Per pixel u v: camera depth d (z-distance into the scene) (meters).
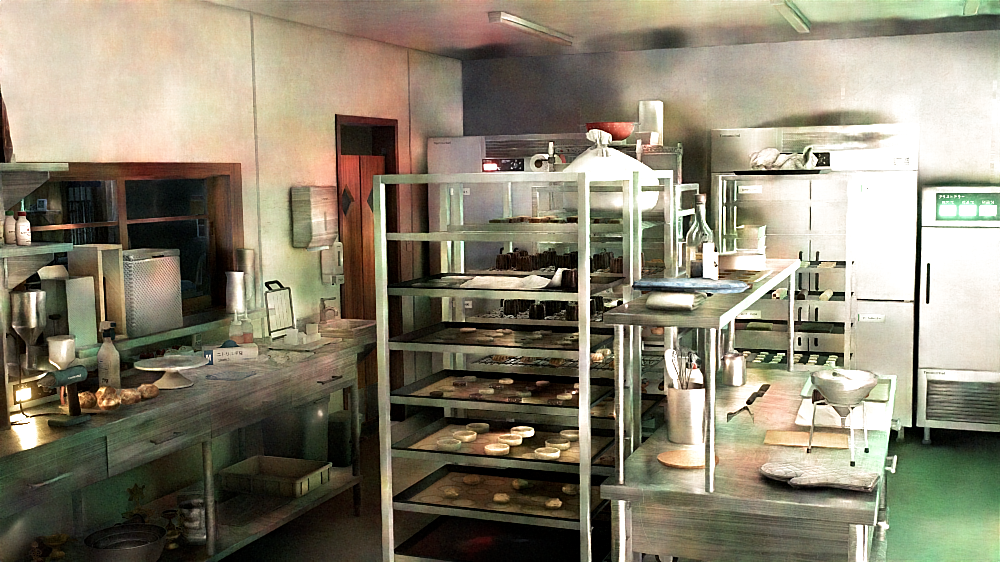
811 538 2.688
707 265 3.070
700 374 3.473
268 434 5.615
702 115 7.501
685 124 7.550
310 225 5.945
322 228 6.043
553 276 3.100
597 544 3.237
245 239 5.588
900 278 6.381
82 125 4.495
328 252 6.252
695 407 3.203
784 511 2.653
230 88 5.439
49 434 3.462
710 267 3.076
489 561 3.109
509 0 5.323
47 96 4.314
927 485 5.667
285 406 4.644
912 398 6.626
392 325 7.248
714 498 2.714
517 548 3.213
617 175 3.062
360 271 6.855
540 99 7.920
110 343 4.172
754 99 7.362
